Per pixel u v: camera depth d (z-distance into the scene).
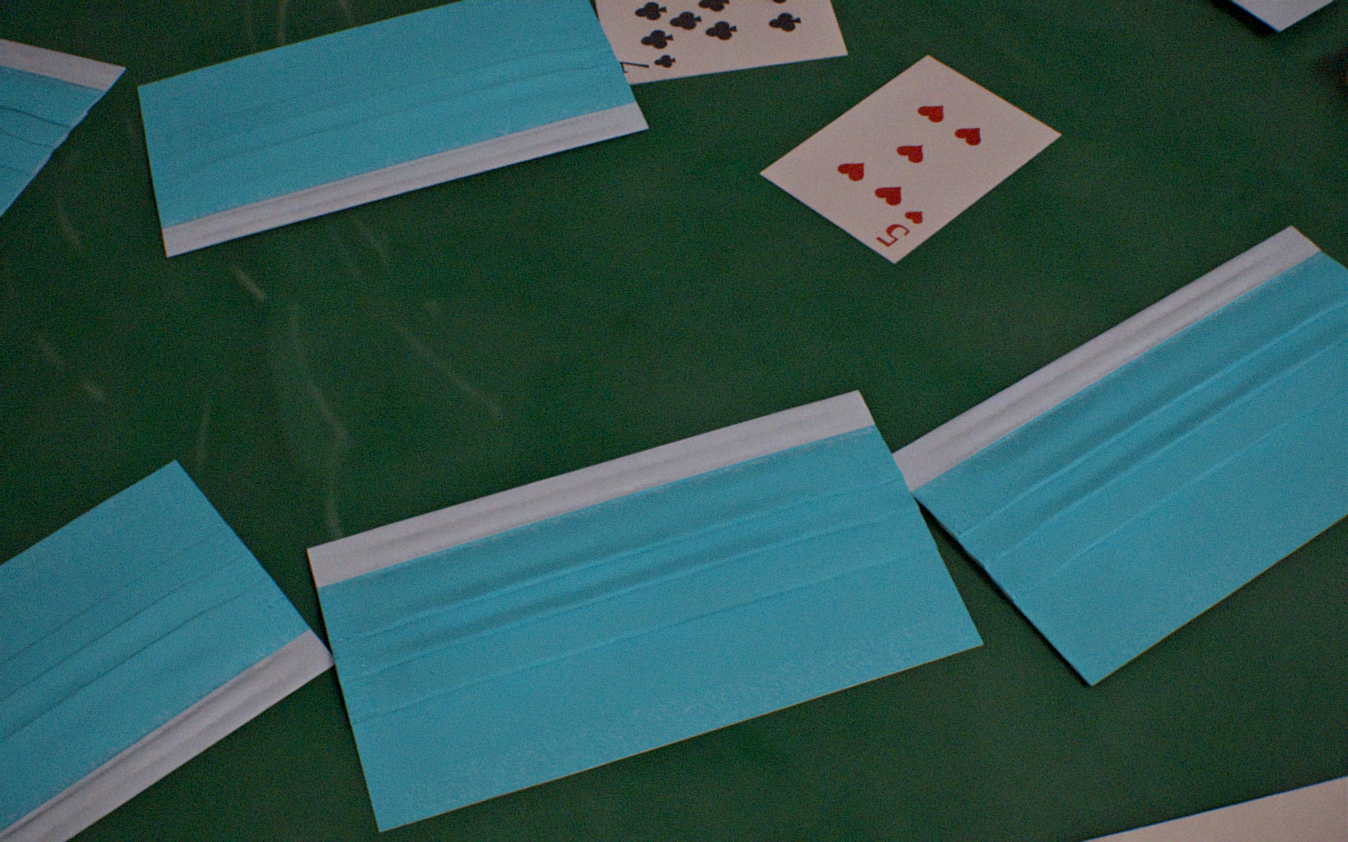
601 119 0.665
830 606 0.530
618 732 0.509
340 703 0.520
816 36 0.691
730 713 0.511
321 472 0.573
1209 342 0.582
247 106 0.682
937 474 0.558
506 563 0.541
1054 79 0.671
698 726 0.509
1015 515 0.544
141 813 0.500
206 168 0.656
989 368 0.586
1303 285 0.598
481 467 0.571
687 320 0.605
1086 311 0.599
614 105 0.671
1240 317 0.589
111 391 0.599
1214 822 0.475
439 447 0.577
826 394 0.582
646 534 0.544
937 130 0.655
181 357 0.606
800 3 0.703
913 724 0.507
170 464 0.577
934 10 0.699
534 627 0.527
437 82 0.676
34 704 0.519
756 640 0.525
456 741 0.509
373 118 0.666
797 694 0.514
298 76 0.691
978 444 0.564
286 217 0.642
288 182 0.653
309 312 0.616
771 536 0.542
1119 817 0.485
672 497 0.555
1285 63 0.671
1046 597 0.528
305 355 0.604
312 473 0.573
